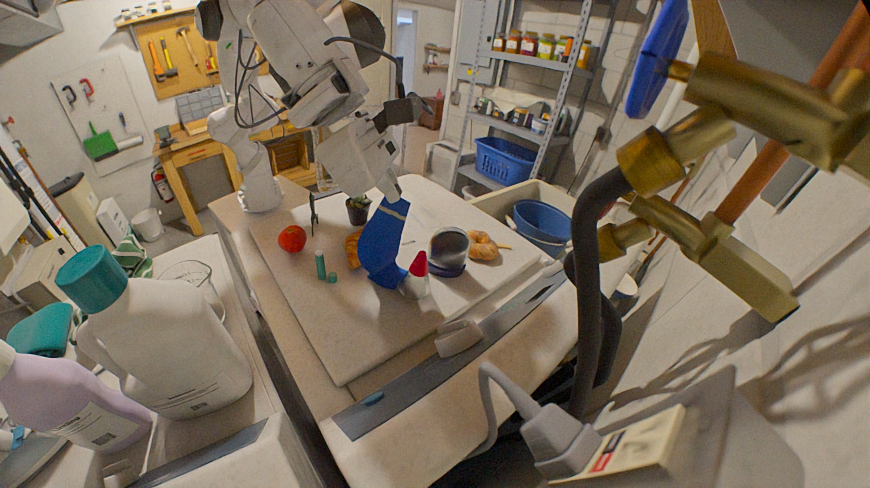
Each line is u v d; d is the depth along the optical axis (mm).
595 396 292
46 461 279
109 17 1141
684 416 58
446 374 247
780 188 96
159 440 333
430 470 173
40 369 197
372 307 467
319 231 629
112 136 1709
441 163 2143
